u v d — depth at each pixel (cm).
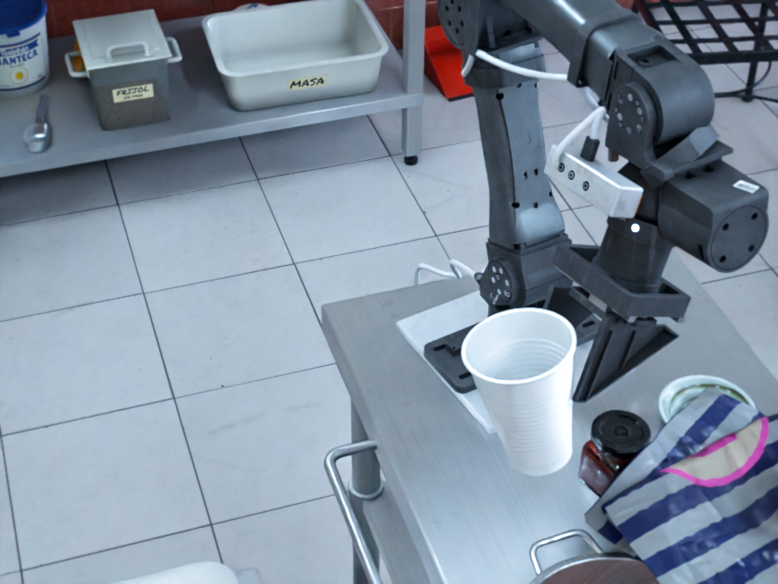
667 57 104.6
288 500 237.8
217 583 133.8
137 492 238.9
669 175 101.7
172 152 320.2
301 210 303.1
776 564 113.7
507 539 122.4
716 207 99.6
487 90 123.8
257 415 253.7
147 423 251.9
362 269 287.2
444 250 292.8
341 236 295.9
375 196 307.4
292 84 295.3
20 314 275.1
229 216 301.1
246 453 246.3
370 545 167.9
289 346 268.5
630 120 103.2
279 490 239.6
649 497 116.1
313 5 313.0
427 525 123.6
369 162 317.7
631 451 121.4
